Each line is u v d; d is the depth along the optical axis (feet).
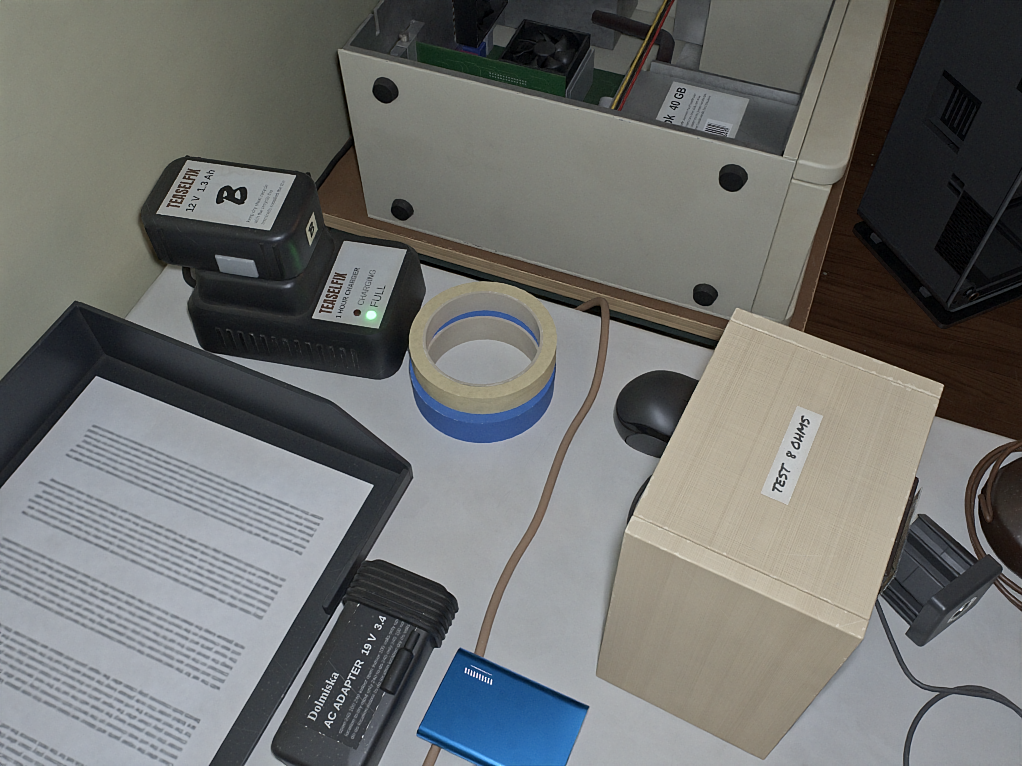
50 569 1.894
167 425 2.088
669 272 2.636
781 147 2.490
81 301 2.258
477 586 1.898
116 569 1.892
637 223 2.538
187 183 2.025
